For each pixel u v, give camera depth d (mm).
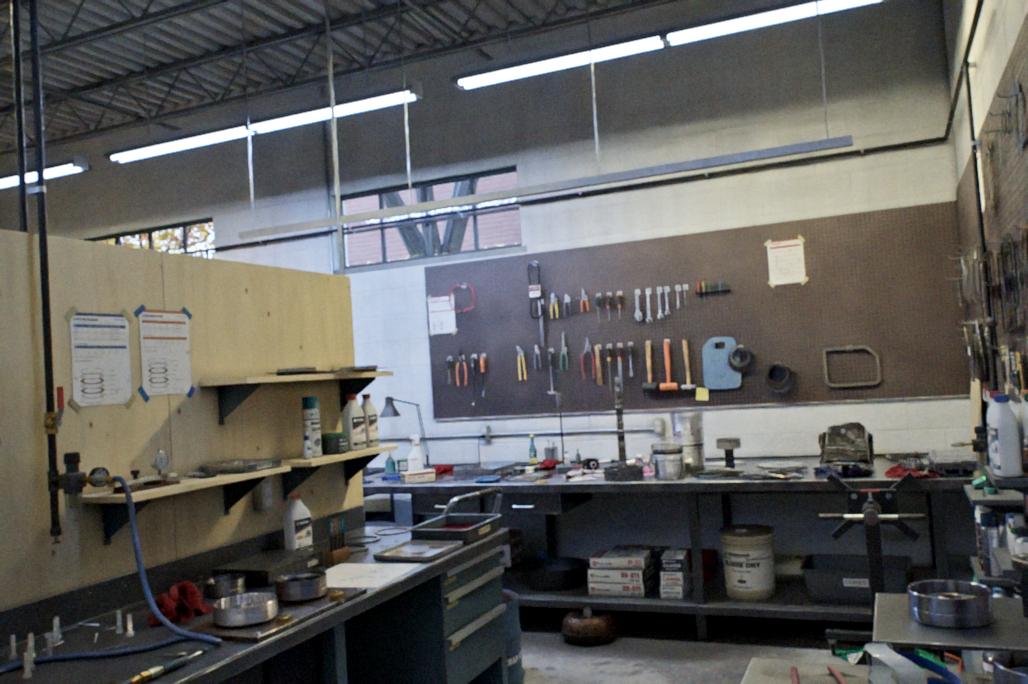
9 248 2425
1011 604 2176
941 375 5270
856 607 4519
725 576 4916
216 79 7127
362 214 4858
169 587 2841
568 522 6223
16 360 2418
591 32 6207
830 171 5557
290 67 7027
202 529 3006
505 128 6462
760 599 4779
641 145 6050
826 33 5578
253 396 3298
